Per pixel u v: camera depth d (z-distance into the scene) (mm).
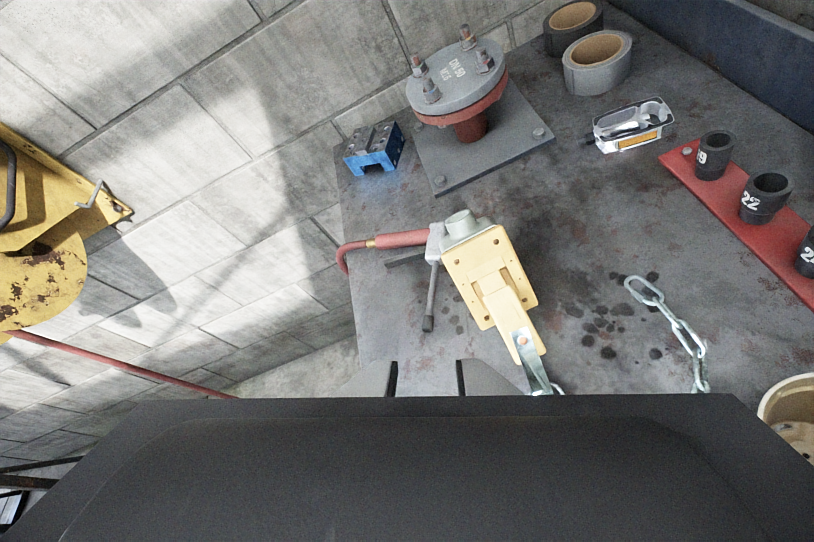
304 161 1013
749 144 501
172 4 710
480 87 574
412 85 654
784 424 351
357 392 121
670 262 465
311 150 992
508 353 490
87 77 774
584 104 658
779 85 490
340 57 834
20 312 745
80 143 875
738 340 397
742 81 543
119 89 801
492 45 616
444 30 832
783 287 405
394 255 659
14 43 710
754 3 534
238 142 943
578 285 498
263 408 80
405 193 729
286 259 1282
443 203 674
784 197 398
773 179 415
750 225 442
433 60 668
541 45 792
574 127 640
